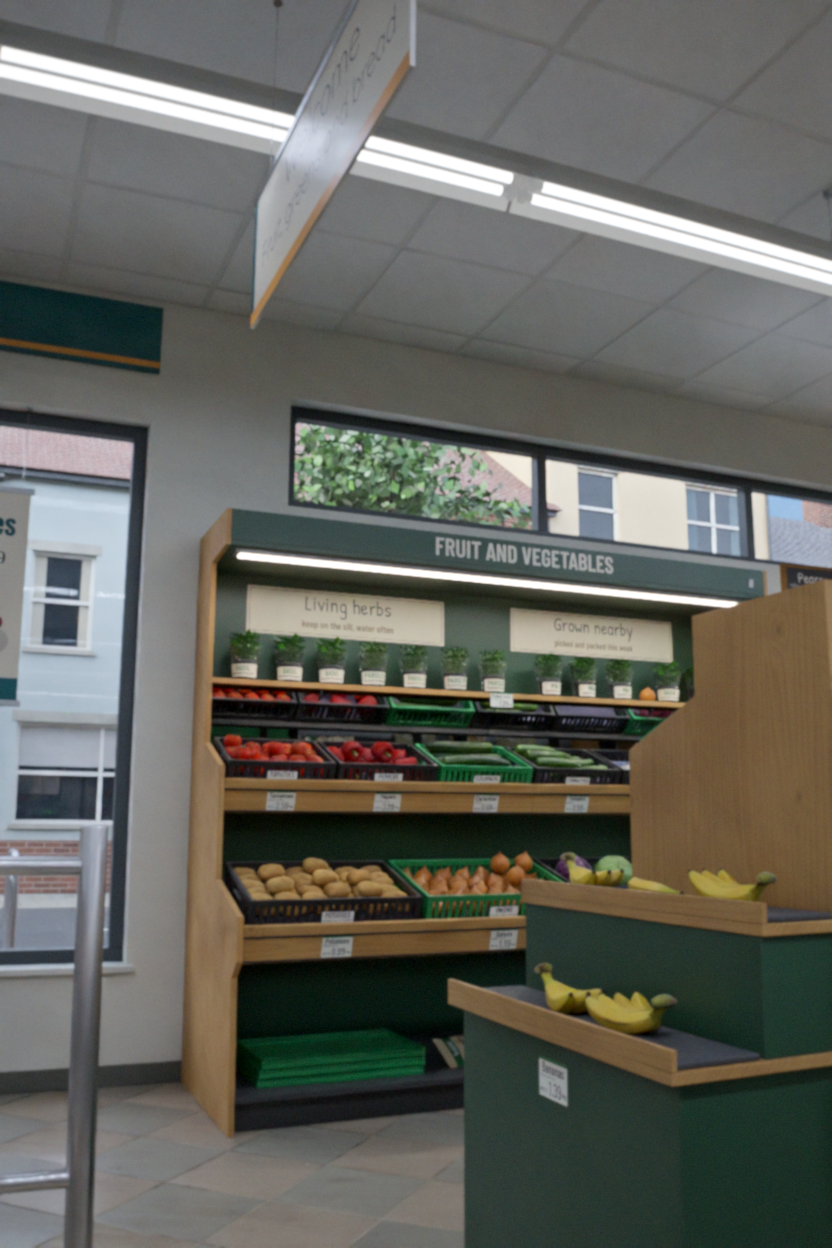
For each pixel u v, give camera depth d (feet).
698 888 6.468
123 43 9.769
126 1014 13.207
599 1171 6.041
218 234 13.132
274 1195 9.257
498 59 10.009
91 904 5.829
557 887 7.732
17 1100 12.230
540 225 12.917
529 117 10.871
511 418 16.868
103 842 5.924
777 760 6.510
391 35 6.219
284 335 15.561
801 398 18.191
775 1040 5.680
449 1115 11.886
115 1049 13.086
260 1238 8.269
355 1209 8.937
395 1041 12.839
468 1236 7.468
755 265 11.743
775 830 6.477
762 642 6.716
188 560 14.464
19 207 12.481
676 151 11.434
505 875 13.548
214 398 14.981
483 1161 7.350
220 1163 10.118
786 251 11.414
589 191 10.269
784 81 10.241
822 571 7.488
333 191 7.112
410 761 13.799
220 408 14.993
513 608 16.238
